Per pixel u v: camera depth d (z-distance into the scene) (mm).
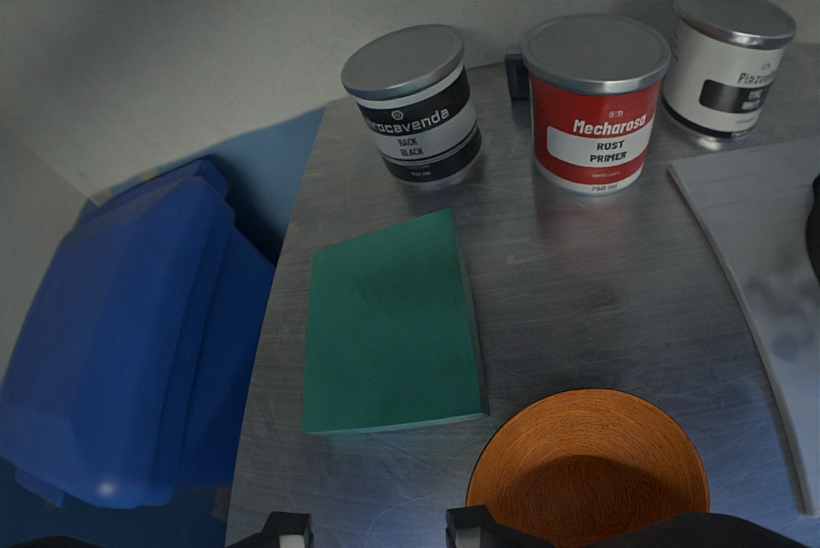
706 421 176
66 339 370
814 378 152
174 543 739
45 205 586
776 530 126
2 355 462
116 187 669
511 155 335
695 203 242
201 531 839
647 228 255
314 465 235
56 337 382
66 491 279
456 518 107
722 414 174
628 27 219
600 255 257
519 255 278
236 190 683
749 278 200
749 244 211
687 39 231
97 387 314
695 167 258
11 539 370
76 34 363
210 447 425
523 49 231
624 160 248
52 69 403
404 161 321
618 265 248
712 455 164
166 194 472
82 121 505
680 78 262
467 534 100
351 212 356
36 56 376
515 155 333
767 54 190
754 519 135
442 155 313
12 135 502
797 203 210
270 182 663
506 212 302
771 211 216
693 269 227
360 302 260
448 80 263
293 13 387
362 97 266
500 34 406
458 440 220
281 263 348
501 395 227
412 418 203
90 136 538
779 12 190
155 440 328
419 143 299
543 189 303
